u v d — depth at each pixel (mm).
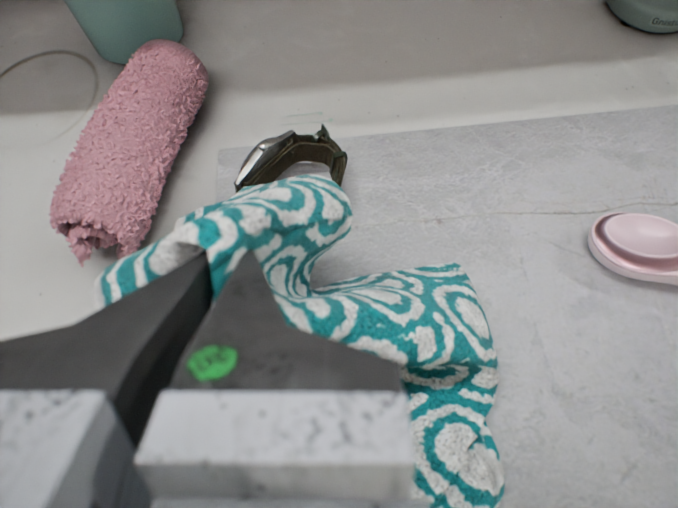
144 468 60
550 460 195
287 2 368
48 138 303
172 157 274
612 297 231
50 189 281
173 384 72
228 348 79
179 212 269
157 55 271
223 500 65
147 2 305
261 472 60
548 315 227
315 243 171
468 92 309
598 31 335
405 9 358
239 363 75
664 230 226
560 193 264
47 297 244
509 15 349
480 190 267
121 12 300
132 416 77
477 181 270
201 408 66
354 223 259
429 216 259
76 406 66
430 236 253
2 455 60
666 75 310
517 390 210
